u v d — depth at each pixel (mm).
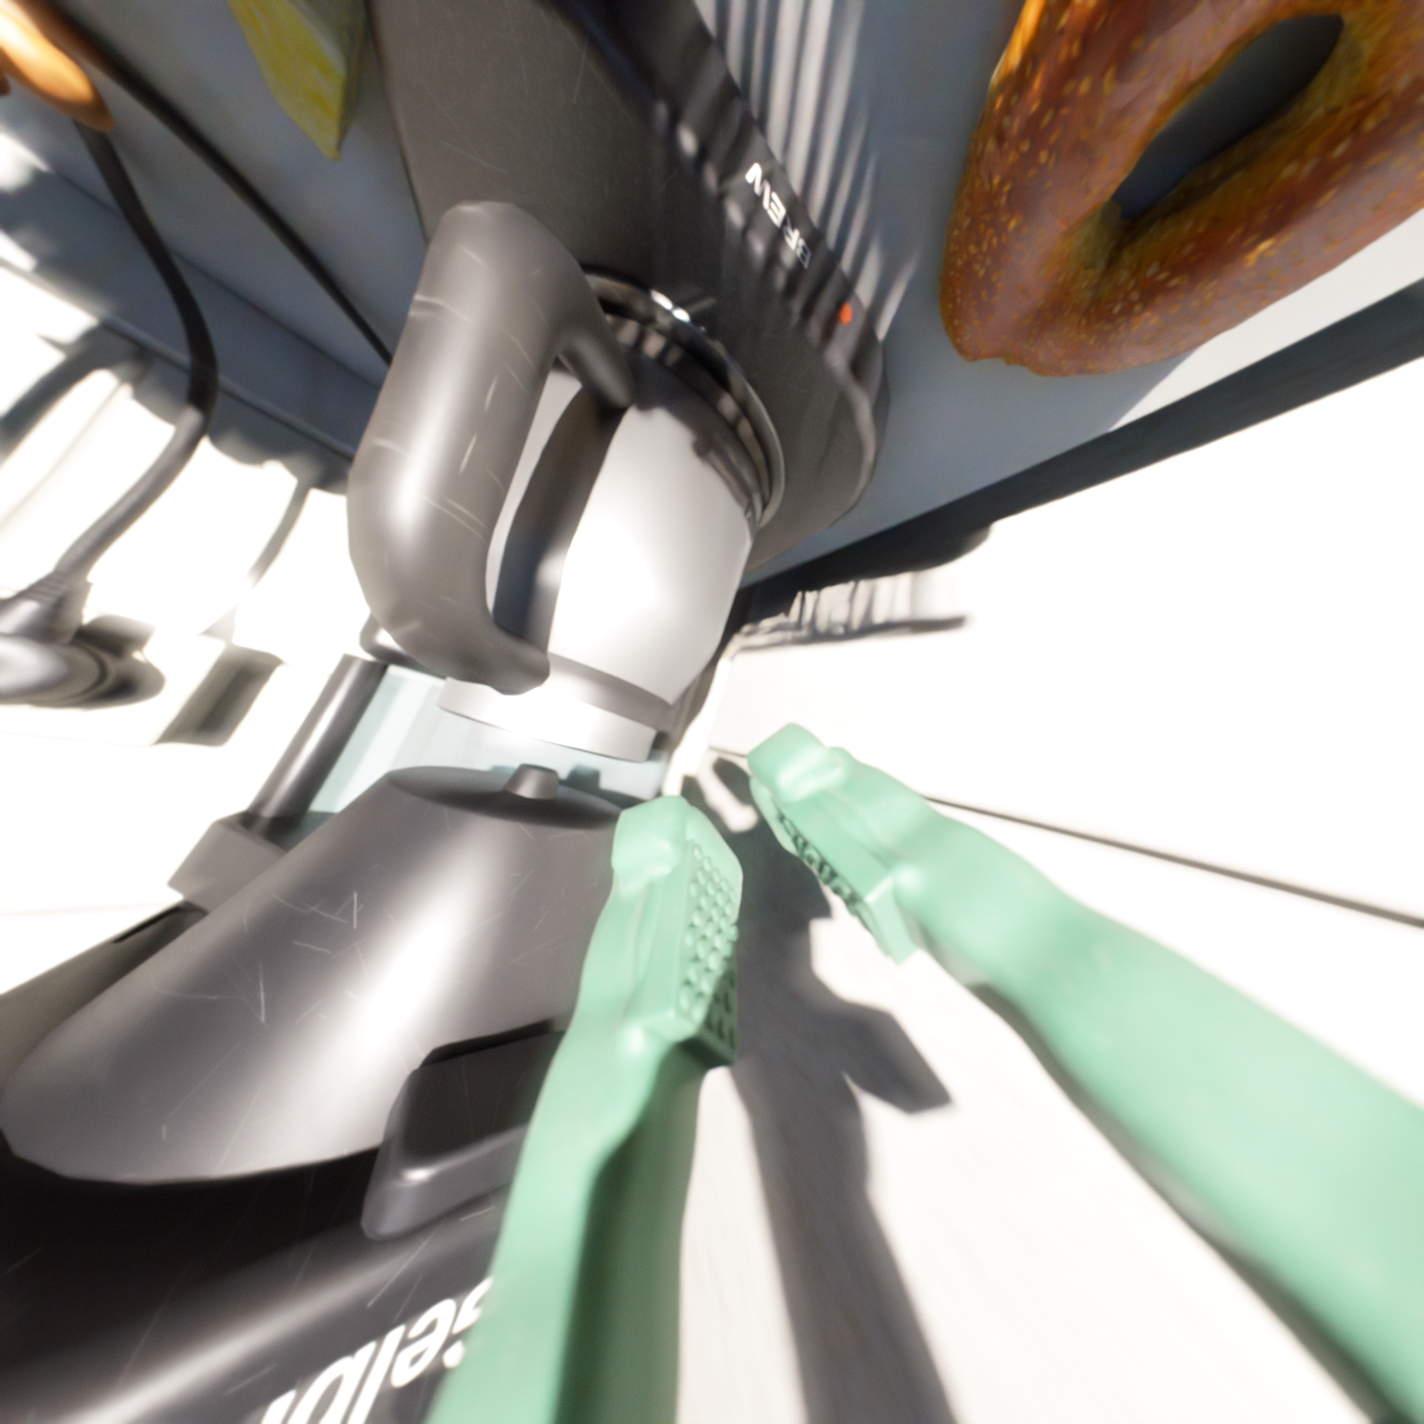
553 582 133
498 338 84
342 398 282
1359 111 98
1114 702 169
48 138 228
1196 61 94
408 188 176
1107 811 159
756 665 402
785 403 161
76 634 226
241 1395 85
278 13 137
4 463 239
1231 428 176
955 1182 161
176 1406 82
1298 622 143
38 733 223
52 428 245
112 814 253
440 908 115
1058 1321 138
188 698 242
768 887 284
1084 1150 140
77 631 225
